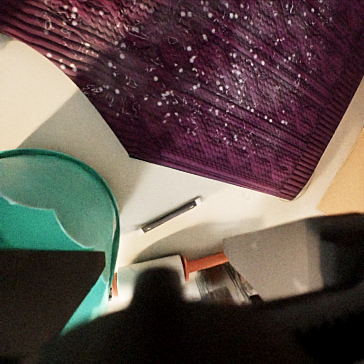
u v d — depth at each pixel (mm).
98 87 175
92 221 149
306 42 204
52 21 148
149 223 268
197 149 226
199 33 178
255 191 290
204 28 177
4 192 97
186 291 348
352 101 268
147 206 257
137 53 173
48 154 191
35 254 62
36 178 129
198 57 186
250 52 195
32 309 57
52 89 180
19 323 52
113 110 187
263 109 225
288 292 66
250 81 208
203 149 228
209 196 274
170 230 282
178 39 176
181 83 193
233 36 186
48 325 63
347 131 288
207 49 185
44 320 62
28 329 55
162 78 187
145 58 176
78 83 170
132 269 258
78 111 193
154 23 166
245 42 190
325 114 248
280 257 70
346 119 278
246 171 256
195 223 288
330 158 302
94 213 160
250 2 176
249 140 236
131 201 248
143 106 192
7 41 155
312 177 308
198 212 281
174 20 169
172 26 171
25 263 57
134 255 285
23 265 56
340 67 226
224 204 286
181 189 259
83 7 149
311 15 193
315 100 236
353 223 54
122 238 268
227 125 222
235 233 316
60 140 200
